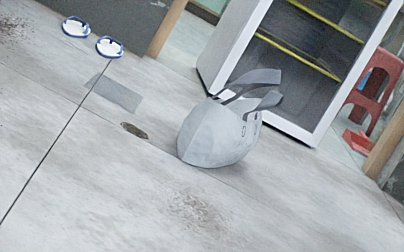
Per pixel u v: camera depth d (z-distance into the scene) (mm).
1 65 1786
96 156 1565
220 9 5033
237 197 1823
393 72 4016
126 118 1941
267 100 1902
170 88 2553
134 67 2558
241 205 1781
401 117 2931
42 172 1339
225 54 2768
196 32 4291
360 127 4311
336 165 2864
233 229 1598
